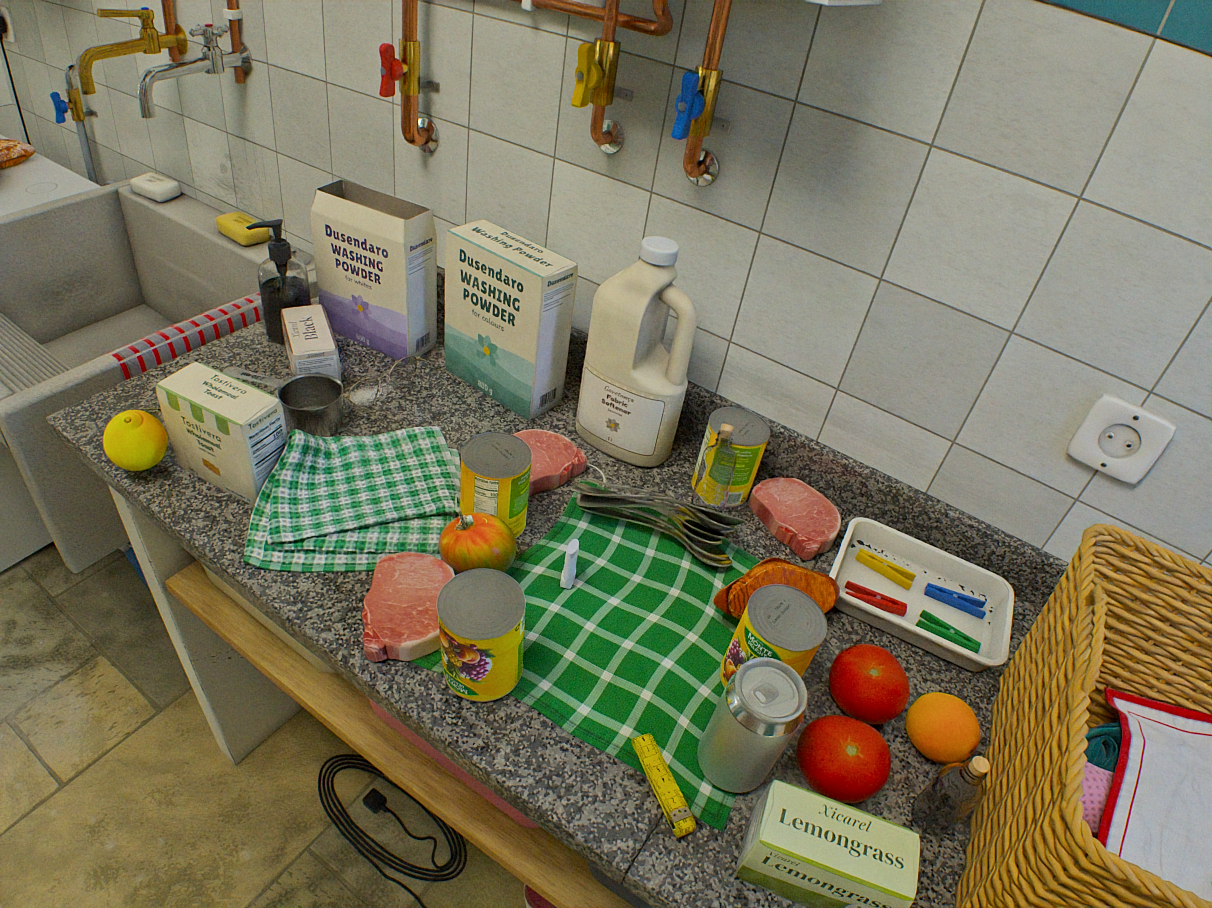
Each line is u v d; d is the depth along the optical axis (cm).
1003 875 49.5
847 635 79.4
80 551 108.4
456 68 96.1
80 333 150.7
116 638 162.3
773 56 74.2
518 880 137.2
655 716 68.5
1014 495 83.4
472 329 98.5
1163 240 63.0
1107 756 65.8
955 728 64.9
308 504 79.7
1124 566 65.7
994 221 70.6
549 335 93.5
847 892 53.1
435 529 80.5
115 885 123.4
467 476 77.2
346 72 106.9
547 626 74.6
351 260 100.1
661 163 87.3
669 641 75.4
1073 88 61.2
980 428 81.9
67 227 140.0
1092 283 68.3
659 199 89.9
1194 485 71.5
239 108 124.5
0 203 140.2
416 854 138.0
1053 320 72.0
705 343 96.7
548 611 76.1
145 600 171.5
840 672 70.0
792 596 68.8
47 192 146.5
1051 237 68.4
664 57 80.5
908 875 52.7
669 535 87.3
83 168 167.7
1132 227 64.0
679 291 83.4
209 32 109.5
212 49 111.3
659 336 91.5
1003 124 65.9
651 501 84.8
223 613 105.8
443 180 107.3
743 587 74.7
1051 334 72.8
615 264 98.3
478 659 62.1
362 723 96.4
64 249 141.5
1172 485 72.8
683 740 67.0
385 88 93.7
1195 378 66.9
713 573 83.6
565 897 83.4
